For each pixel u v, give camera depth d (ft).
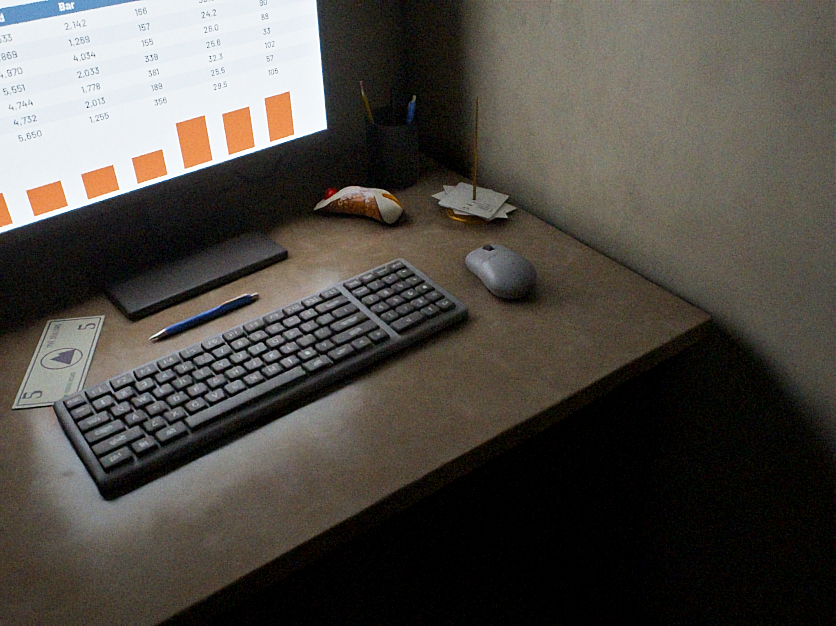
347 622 4.715
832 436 2.925
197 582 2.115
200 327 3.042
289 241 3.558
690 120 2.941
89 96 2.852
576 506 4.129
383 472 2.425
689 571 3.872
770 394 3.089
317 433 2.566
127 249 3.444
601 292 3.197
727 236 2.990
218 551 2.196
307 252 3.479
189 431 2.517
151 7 2.854
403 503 2.406
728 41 2.703
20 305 3.178
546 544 4.519
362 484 2.387
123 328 3.043
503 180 3.974
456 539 5.195
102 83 2.861
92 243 3.567
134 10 2.820
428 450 2.498
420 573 4.986
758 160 2.770
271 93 3.329
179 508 2.321
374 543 5.178
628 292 3.195
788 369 2.979
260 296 3.207
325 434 2.562
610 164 3.346
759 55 2.630
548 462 4.198
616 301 3.145
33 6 2.607
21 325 3.068
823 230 2.665
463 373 2.799
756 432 3.214
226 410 2.566
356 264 3.394
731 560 3.601
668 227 3.210
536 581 4.773
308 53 3.359
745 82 2.705
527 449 4.323
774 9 2.533
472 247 3.495
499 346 2.921
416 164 3.969
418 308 3.018
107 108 2.912
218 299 3.194
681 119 2.972
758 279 2.945
